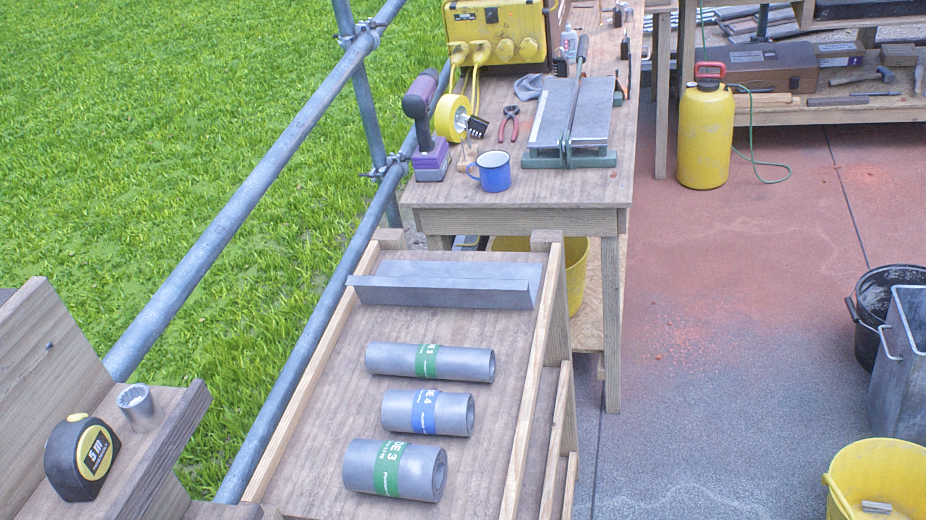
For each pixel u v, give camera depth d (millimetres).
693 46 3089
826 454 2110
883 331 2036
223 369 6294
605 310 2056
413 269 1645
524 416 1239
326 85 1796
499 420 1276
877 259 2708
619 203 1771
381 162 2310
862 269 2682
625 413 2328
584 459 2219
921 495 1866
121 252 8145
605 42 2521
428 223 1976
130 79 12444
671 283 2774
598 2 2828
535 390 1291
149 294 7485
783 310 2579
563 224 1882
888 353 1888
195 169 9482
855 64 3383
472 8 2228
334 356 1465
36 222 9046
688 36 3067
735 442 2186
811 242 2840
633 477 2143
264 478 1226
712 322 2584
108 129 10932
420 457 1134
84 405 801
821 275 2689
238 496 1422
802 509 1989
